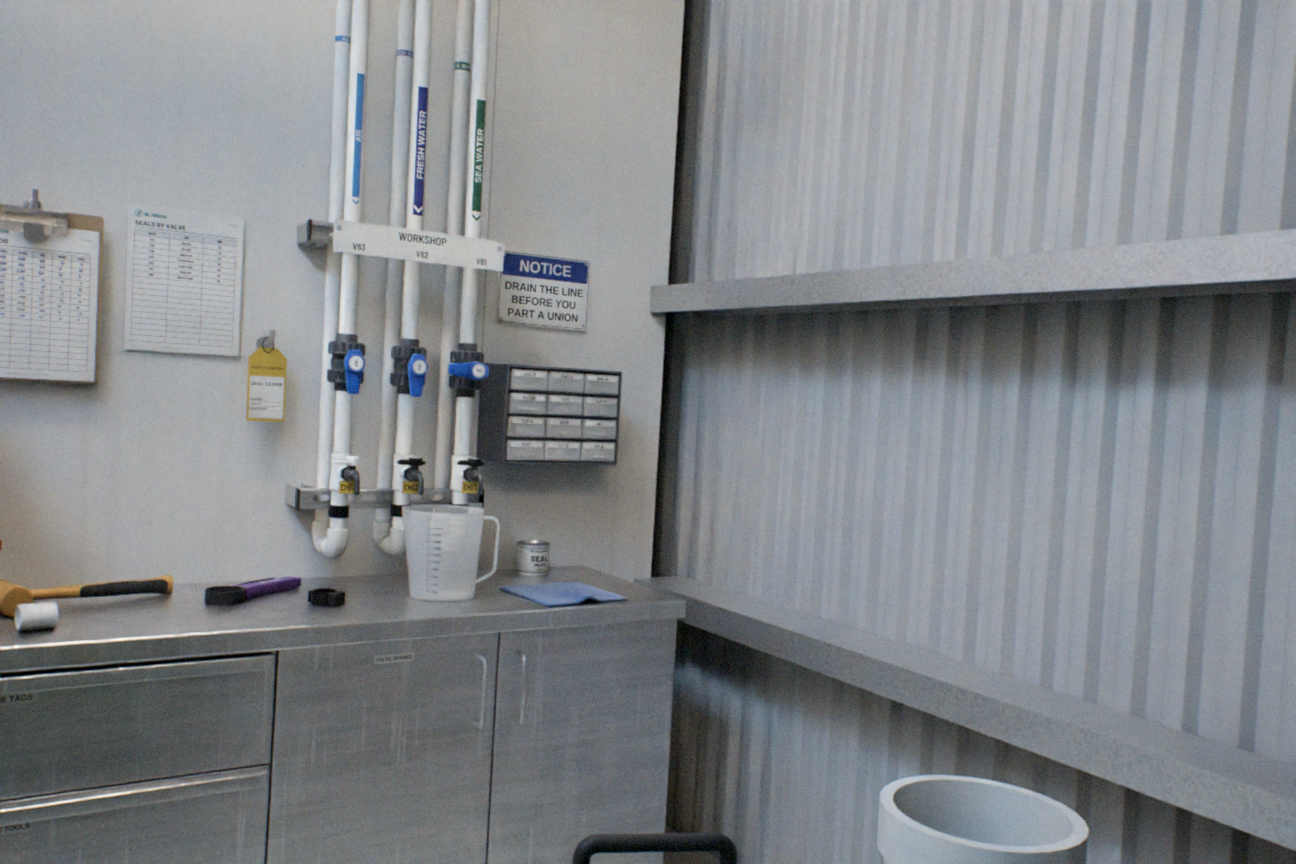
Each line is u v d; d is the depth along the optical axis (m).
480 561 2.592
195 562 2.255
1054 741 1.764
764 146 2.665
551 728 2.238
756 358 2.683
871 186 2.375
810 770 2.500
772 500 2.623
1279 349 1.653
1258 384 1.661
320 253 2.349
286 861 1.968
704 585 2.781
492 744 2.176
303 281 2.334
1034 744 1.795
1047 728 1.775
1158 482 1.809
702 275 2.896
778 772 2.574
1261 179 1.669
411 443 2.312
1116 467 1.879
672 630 2.382
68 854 1.782
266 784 1.910
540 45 2.590
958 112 2.160
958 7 2.201
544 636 2.215
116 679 1.773
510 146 2.566
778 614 2.466
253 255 2.277
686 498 2.919
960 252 2.160
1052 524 1.958
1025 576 2.027
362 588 2.285
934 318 2.227
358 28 2.199
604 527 2.768
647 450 2.821
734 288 2.500
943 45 2.218
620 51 2.705
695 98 2.952
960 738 2.123
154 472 2.203
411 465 2.249
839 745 2.423
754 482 2.697
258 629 1.887
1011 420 2.033
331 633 1.953
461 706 2.128
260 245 2.283
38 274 2.052
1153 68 1.846
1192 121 1.786
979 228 2.108
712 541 2.798
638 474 2.812
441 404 2.458
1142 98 1.858
